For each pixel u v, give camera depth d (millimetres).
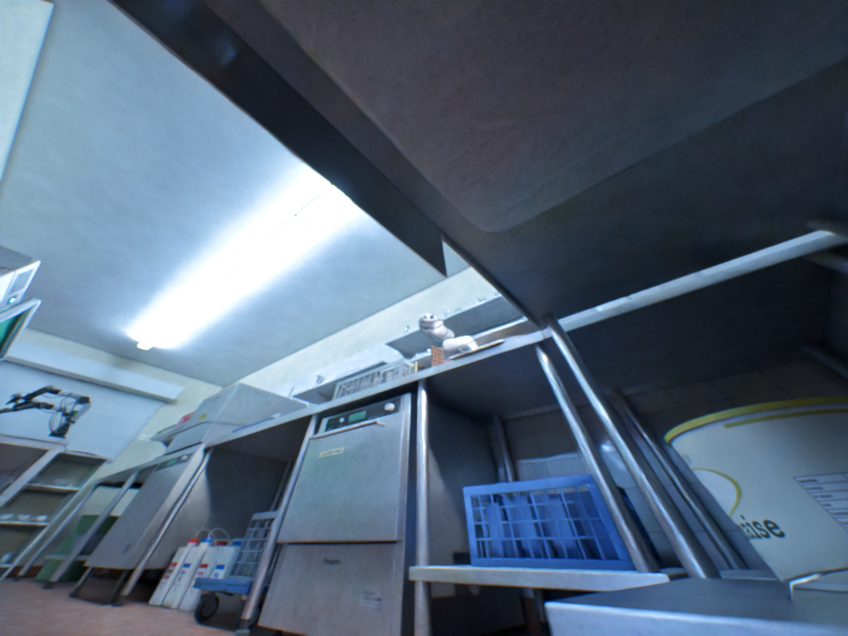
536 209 344
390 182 552
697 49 235
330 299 3351
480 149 294
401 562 781
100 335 3952
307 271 3024
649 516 988
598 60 240
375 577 793
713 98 259
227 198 2411
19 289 2176
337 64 244
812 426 286
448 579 669
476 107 266
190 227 2629
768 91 255
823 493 257
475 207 343
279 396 2650
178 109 1931
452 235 687
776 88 254
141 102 1903
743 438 310
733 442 315
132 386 4088
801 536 258
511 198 334
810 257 709
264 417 2442
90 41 1678
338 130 520
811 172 568
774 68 243
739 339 999
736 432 317
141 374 4398
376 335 3113
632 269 763
